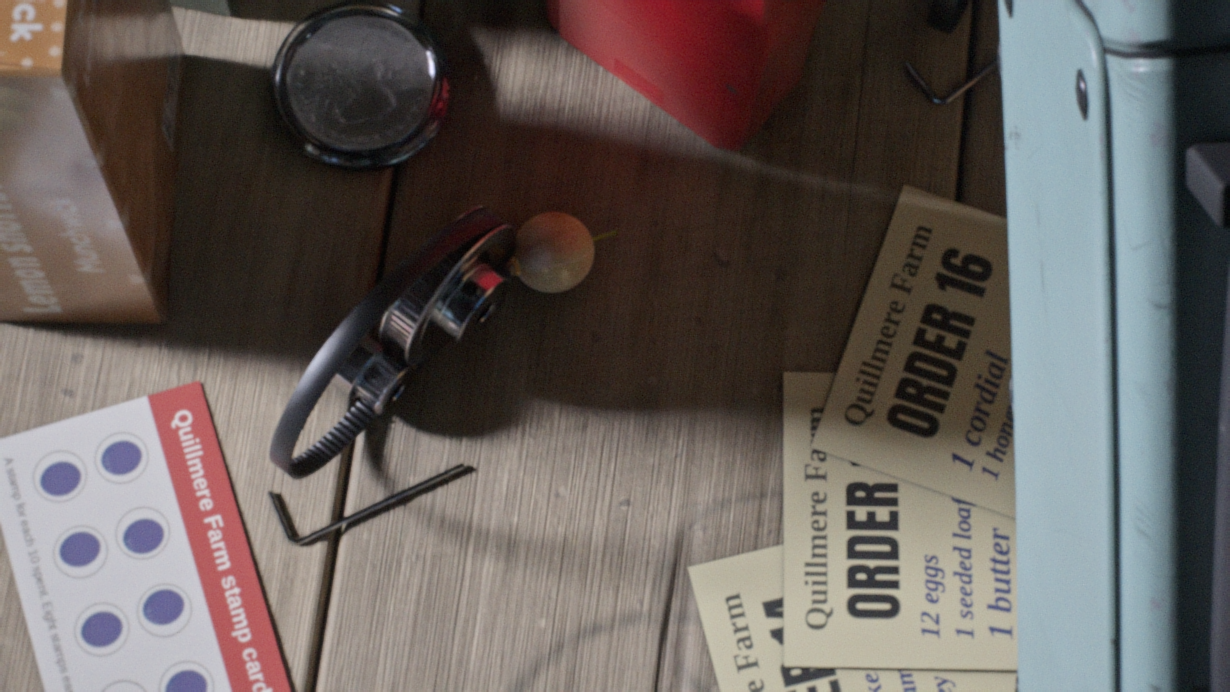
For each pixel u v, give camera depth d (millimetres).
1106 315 231
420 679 681
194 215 719
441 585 689
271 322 710
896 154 728
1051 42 237
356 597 688
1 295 691
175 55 714
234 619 684
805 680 682
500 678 682
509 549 692
